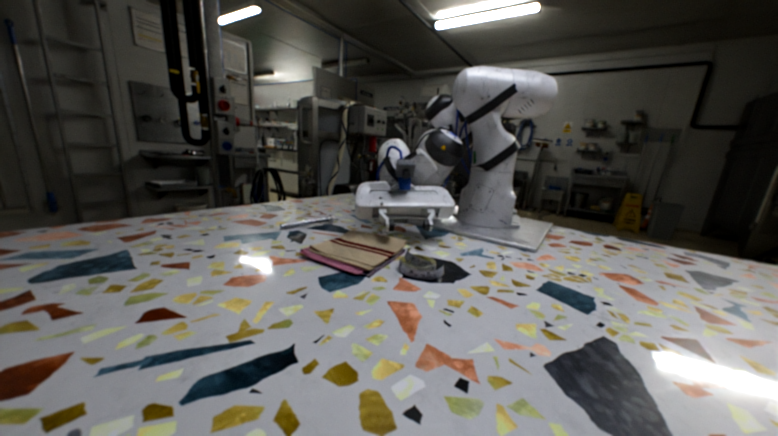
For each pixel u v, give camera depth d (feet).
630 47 15.551
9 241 1.447
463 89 2.151
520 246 1.922
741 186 12.606
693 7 11.435
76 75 7.949
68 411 0.605
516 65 19.041
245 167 11.238
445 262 1.594
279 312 1.007
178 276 1.213
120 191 9.152
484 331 0.986
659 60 15.471
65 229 1.672
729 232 15.146
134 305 0.988
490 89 2.117
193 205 10.781
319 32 16.581
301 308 1.042
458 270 1.496
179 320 0.925
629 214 15.124
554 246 2.060
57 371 0.702
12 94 7.149
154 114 9.466
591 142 17.658
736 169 13.294
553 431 0.639
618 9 11.927
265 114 20.900
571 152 18.303
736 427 0.687
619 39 14.680
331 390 0.701
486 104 2.138
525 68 18.902
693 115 14.990
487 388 0.743
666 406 0.731
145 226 1.830
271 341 0.858
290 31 16.767
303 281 1.249
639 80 16.025
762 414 0.731
